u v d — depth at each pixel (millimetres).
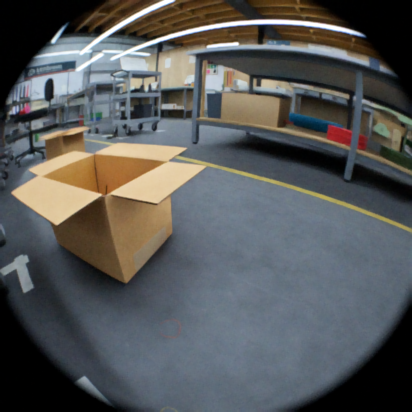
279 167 1327
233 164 1304
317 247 573
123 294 393
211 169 1185
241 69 2047
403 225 682
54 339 236
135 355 266
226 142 1997
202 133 2483
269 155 1624
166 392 206
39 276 371
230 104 1584
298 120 2067
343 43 2791
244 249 566
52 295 335
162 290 419
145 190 350
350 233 639
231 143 1965
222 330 336
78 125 4817
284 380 224
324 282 439
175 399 195
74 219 398
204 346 302
